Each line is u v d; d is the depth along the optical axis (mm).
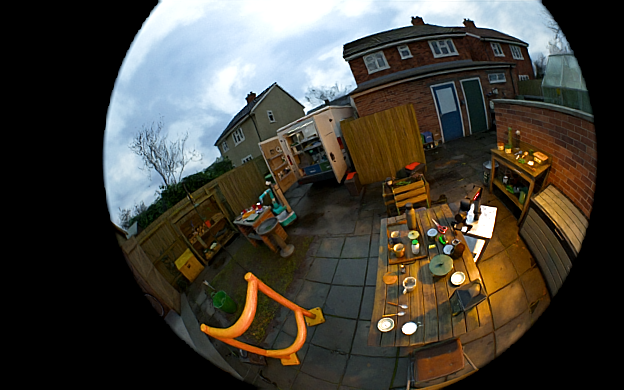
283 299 760
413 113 2763
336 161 3274
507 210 1143
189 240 1584
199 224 2277
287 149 4275
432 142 4602
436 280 582
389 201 2086
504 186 1295
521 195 862
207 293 906
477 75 3290
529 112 755
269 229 1977
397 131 3020
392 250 974
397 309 506
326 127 3230
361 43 7654
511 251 654
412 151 3080
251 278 638
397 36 6198
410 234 987
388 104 4498
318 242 2275
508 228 924
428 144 4658
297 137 4528
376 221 2366
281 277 1599
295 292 1313
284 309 1024
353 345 531
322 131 2959
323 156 4238
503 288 382
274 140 3823
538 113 585
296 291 1330
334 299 1163
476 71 3246
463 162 2867
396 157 3240
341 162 3575
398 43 5849
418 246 830
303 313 826
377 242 1908
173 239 1270
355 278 1416
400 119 2907
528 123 827
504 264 604
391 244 1037
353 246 1982
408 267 777
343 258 1805
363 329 714
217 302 716
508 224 967
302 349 461
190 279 981
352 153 3515
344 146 3900
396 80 3963
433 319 339
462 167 2713
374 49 6219
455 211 1774
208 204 2815
